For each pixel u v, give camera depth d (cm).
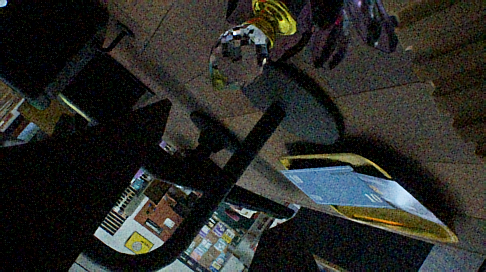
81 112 71.5
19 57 47.0
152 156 58.2
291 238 9.9
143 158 6.5
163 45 47.2
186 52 44.2
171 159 59.2
